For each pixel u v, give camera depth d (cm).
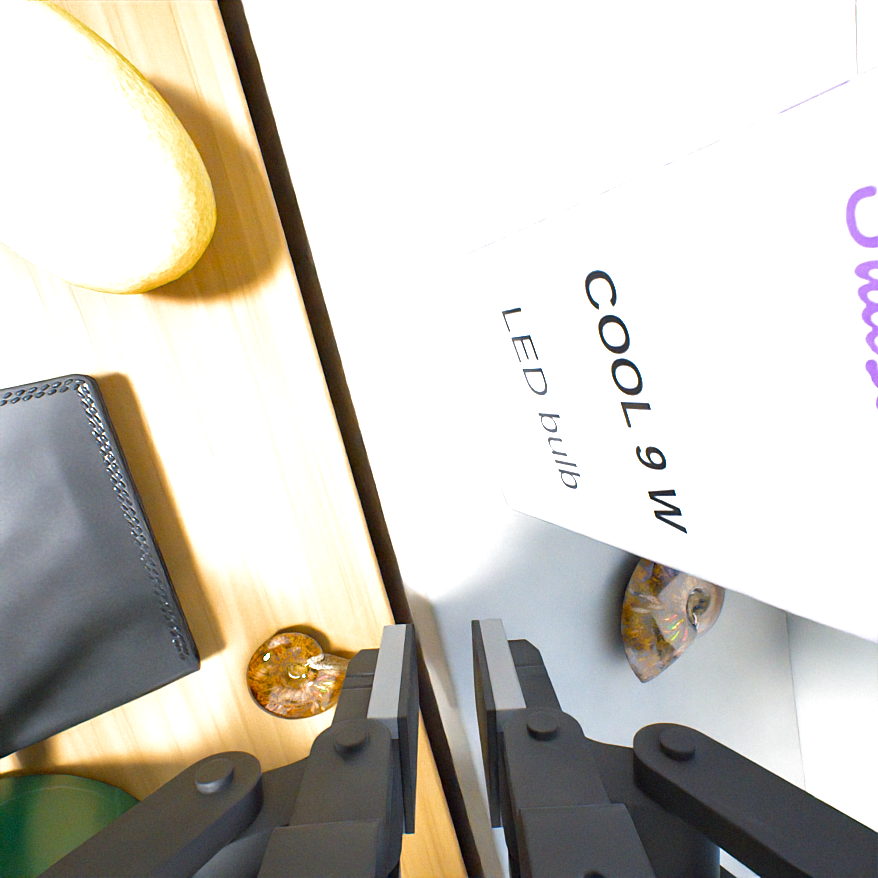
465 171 12.9
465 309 11.4
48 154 13.3
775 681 20.4
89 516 18.2
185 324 20.3
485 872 17.7
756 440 6.9
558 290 8.7
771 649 20.0
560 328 9.1
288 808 7.9
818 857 6.2
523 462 12.5
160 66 19.1
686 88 15.5
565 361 9.4
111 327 19.3
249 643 22.6
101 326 19.2
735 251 5.9
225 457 21.4
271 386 21.9
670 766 7.6
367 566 24.5
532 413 11.1
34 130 13.0
